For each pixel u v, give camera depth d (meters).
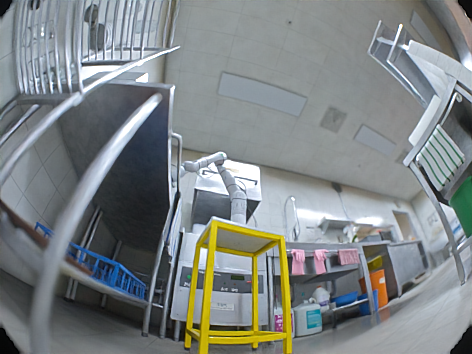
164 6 1.216
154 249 1.631
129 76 0.721
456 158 0.333
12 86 0.200
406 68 0.817
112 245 1.479
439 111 0.459
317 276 1.442
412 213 3.620
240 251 1.102
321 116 2.440
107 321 0.638
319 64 1.896
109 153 0.321
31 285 0.312
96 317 0.599
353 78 1.941
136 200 1.014
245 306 0.994
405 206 3.741
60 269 0.157
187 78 2.133
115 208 1.114
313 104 2.319
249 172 1.952
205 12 1.511
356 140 2.675
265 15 1.525
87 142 0.697
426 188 0.566
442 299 0.212
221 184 1.735
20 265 0.278
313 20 1.486
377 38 0.915
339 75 1.954
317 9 1.366
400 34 0.634
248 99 2.317
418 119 2.117
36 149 0.461
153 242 1.487
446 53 0.902
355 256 1.365
